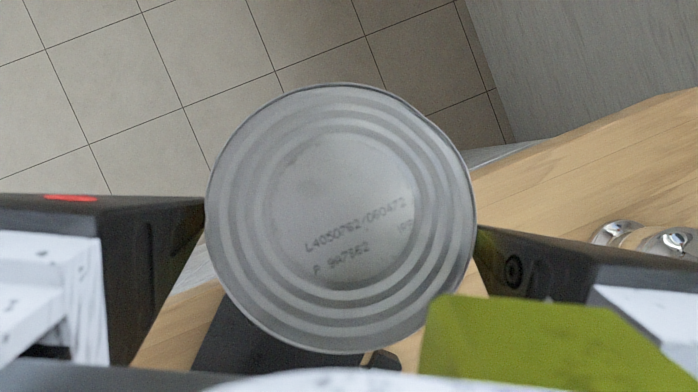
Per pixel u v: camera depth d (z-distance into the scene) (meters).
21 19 1.059
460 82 1.152
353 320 0.095
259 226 0.098
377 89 0.109
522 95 1.048
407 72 1.140
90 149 1.091
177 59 1.093
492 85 1.159
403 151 0.106
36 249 0.053
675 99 0.255
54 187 1.090
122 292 0.066
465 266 0.101
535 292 0.077
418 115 0.110
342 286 0.097
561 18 0.805
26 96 1.071
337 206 0.101
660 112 0.255
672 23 0.593
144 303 0.076
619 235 0.247
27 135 1.077
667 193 0.258
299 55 1.116
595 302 0.060
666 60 0.625
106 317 0.062
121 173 1.100
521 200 0.251
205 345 0.233
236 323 0.234
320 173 0.102
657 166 0.257
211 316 0.242
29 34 1.063
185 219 0.094
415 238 0.101
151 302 0.079
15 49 1.063
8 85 1.066
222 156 0.102
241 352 0.235
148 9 1.080
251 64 1.108
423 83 1.145
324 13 1.114
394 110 0.109
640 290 0.061
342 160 0.104
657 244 0.210
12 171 1.080
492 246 0.099
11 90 1.068
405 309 0.097
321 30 1.116
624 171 0.255
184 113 1.103
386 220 0.101
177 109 1.101
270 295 0.095
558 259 0.070
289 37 1.111
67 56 1.073
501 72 1.103
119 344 0.066
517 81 1.045
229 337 0.234
